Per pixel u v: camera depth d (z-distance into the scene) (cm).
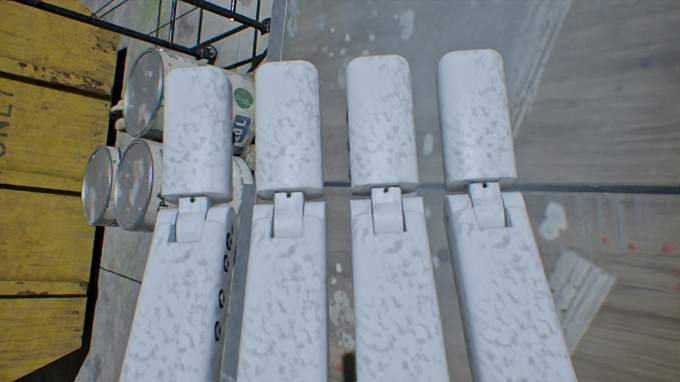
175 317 9.5
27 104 277.3
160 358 9.0
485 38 41.8
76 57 292.5
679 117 31.4
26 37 276.3
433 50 45.5
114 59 305.9
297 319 9.3
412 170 11.0
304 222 10.6
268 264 10.1
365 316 9.3
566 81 36.7
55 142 286.6
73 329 294.9
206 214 11.2
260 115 11.4
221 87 11.7
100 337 296.8
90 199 190.5
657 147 32.1
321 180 11.2
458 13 44.0
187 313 9.5
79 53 293.4
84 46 295.1
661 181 31.7
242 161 181.2
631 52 33.8
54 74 281.3
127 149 168.9
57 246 288.5
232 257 11.3
